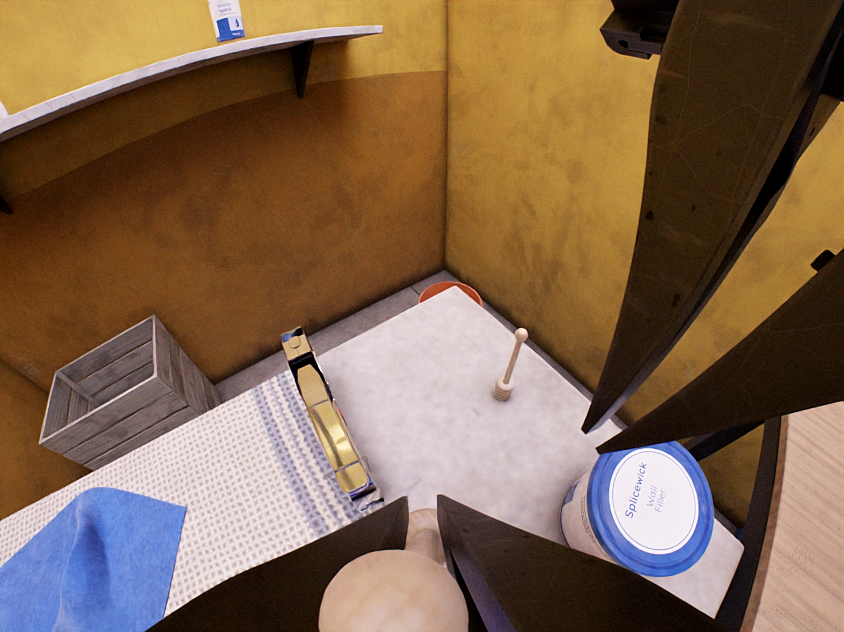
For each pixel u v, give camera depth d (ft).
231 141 2.708
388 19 2.733
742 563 0.583
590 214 3.008
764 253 1.616
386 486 0.916
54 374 2.526
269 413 1.093
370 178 4.051
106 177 2.070
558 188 3.206
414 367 1.247
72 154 1.753
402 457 0.988
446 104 3.938
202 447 0.972
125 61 1.638
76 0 1.159
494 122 3.465
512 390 1.152
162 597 0.579
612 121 2.280
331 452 0.729
